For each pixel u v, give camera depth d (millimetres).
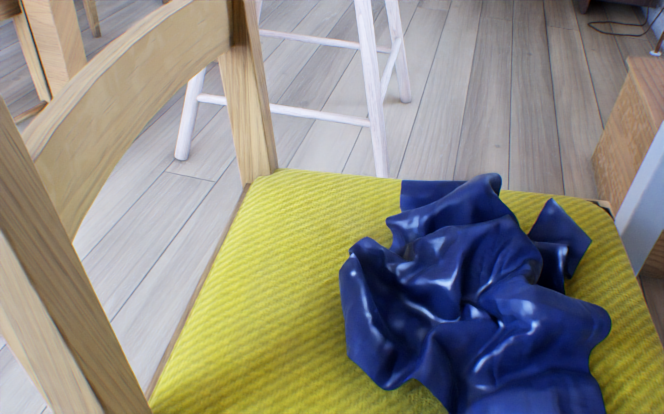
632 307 486
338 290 476
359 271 438
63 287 262
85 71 329
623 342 452
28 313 255
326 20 2251
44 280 248
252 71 535
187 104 1321
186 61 448
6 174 222
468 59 2029
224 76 542
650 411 404
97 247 1144
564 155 1544
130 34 377
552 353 411
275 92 1731
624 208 728
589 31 2344
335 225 544
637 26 2432
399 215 501
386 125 1613
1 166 219
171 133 1506
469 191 475
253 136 581
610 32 2350
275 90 1742
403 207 523
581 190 1415
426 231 488
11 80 1684
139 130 391
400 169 1438
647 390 418
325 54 1984
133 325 994
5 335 269
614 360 436
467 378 409
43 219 245
